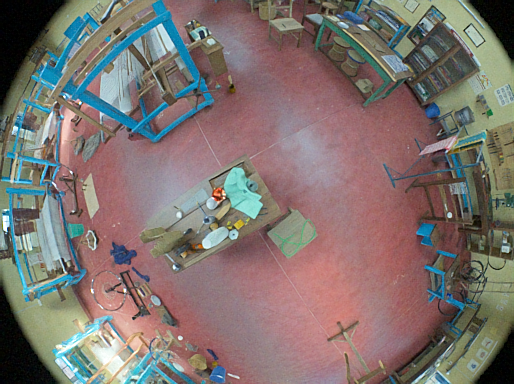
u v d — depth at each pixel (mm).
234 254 1875
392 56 1202
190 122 1933
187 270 1864
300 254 1876
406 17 932
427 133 1945
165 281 1855
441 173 1920
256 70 1964
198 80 1386
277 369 1795
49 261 1017
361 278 1862
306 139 1925
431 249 1870
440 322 1785
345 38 1316
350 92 1956
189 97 1560
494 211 997
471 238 1754
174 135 1927
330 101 1947
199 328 1829
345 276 1864
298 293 1863
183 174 1908
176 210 1115
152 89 1960
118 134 1933
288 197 1900
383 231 1885
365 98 1814
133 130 1370
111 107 950
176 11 2074
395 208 1896
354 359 1793
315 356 1807
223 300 1850
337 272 1867
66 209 1882
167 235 931
